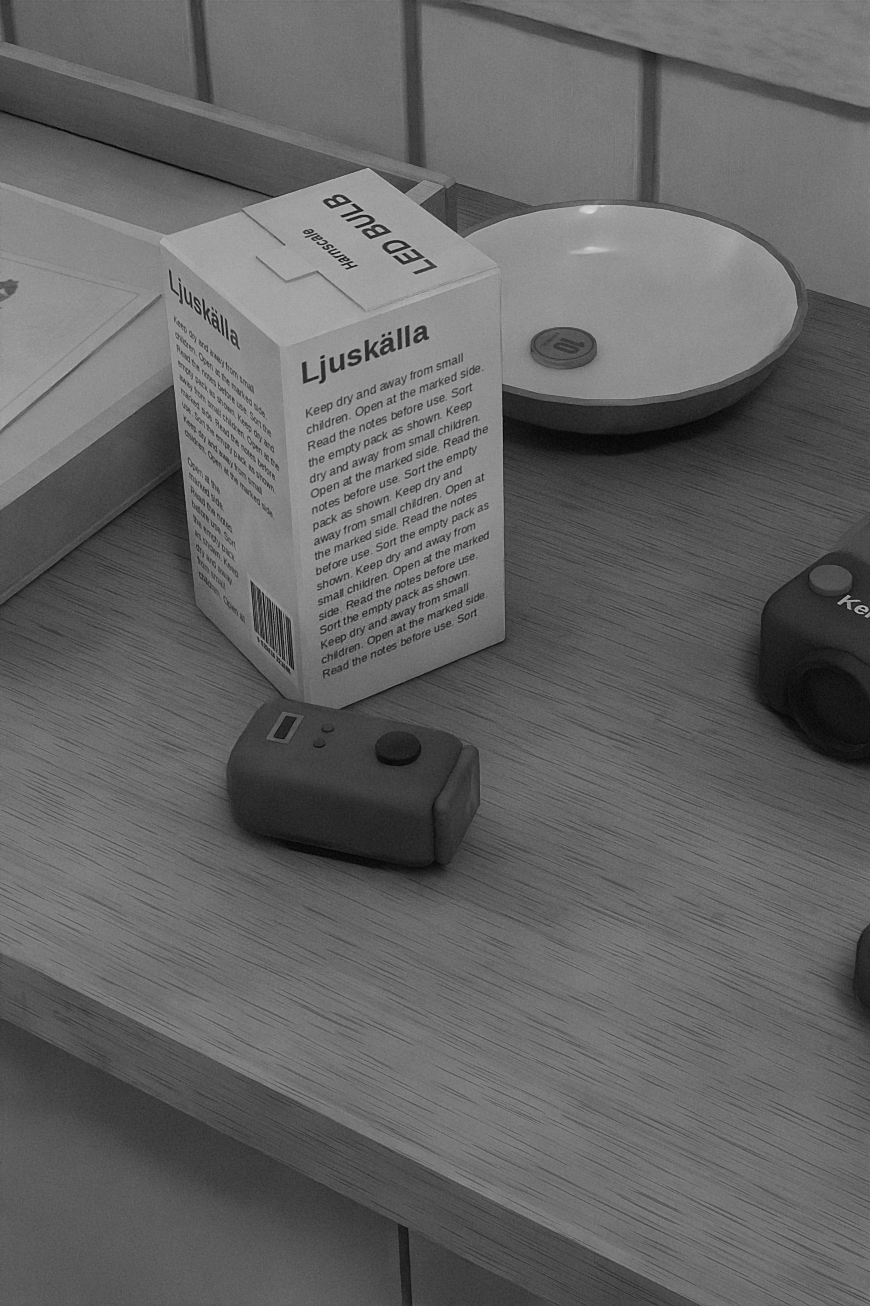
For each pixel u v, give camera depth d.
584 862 0.659
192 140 0.923
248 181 0.918
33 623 0.741
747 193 0.887
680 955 0.633
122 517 0.779
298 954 0.637
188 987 0.629
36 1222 0.754
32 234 0.895
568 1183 0.580
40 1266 0.767
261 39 0.974
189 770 0.690
